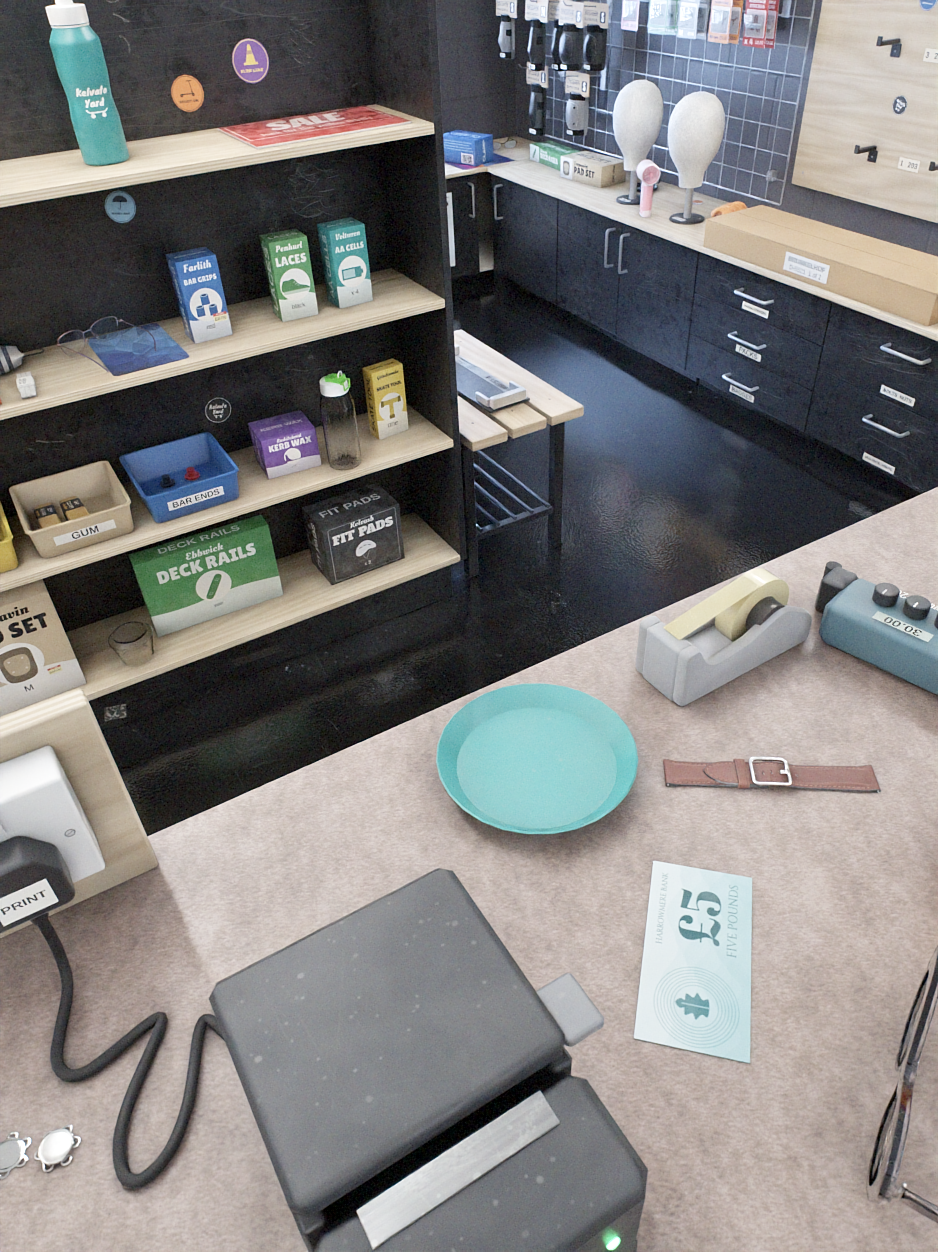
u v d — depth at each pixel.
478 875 0.613
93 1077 0.518
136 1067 0.522
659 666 0.727
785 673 0.754
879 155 2.690
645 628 0.725
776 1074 0.505
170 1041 0.533
